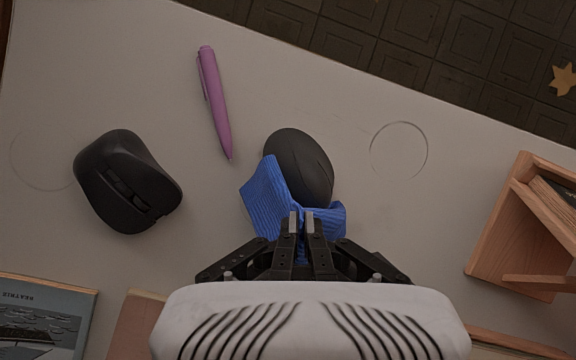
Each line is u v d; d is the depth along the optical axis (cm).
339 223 34.7
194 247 40.2
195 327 10.0
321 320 10.1
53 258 38.2
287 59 38.3
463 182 43.5
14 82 35.1
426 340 9.9
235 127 38.7
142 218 36.9
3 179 36.3
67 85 35.7
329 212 33.6
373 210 42.5
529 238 44.7
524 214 44.1
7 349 37.9
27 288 37.1
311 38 115.9
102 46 35.6
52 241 37.9
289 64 38.4
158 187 35.9
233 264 22.7
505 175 44.2
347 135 40.6
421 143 42.0
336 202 39.5
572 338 49.6
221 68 37.5
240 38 37.3
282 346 9.9
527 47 126.3
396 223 43.2
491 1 121.8
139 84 36.7
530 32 125.9
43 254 38.0
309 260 26.0
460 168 43.2
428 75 123.1
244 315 10.2
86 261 38.8
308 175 33.3
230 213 40.1
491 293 46.6
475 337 44.1
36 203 37.1
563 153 44.8
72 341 38.7
